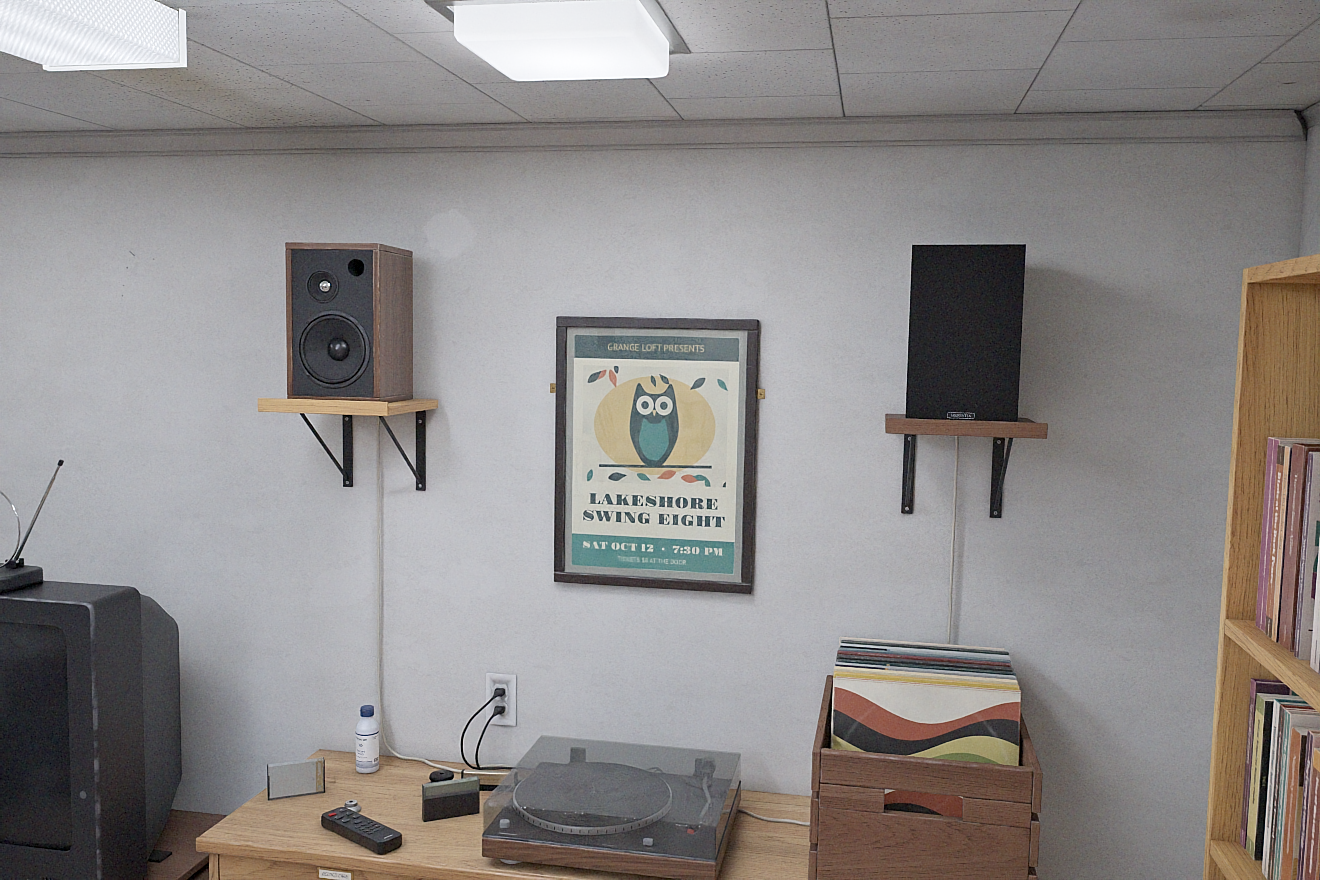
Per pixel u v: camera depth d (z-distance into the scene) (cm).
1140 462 211.5
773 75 180.5
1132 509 212.5
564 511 232.6
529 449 234.6
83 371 253.4
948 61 169.4
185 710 255.8
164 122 232.2
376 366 214.3
